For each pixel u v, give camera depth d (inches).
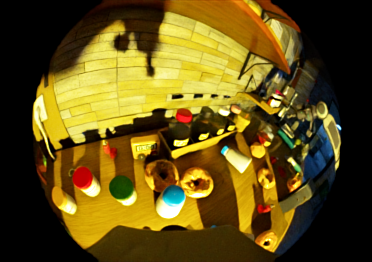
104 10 3.40
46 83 3.49
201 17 7.02
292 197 9.08
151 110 14.91
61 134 8.25
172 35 9.13
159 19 7.17
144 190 9.85
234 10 3.64
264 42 6.89
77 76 6.57
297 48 22.63
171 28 8.50
